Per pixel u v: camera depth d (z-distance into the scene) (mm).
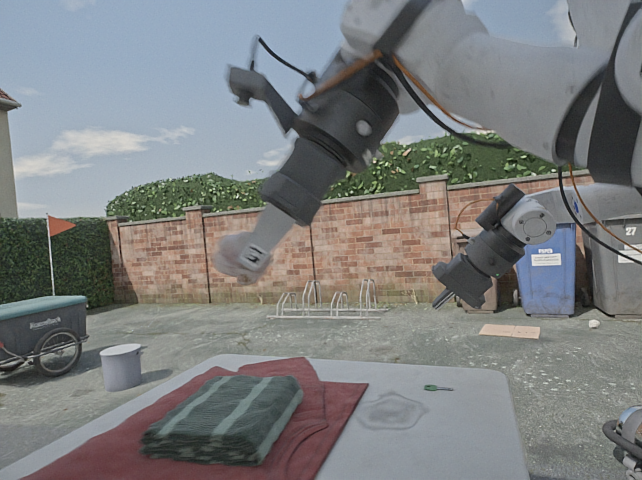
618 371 2427
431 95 324
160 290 6673
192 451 512
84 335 3532
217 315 5216
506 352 2912
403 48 306
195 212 6253
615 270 3509
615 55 205
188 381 771
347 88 343
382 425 586
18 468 555
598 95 216
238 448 495
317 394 696
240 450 495
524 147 274
